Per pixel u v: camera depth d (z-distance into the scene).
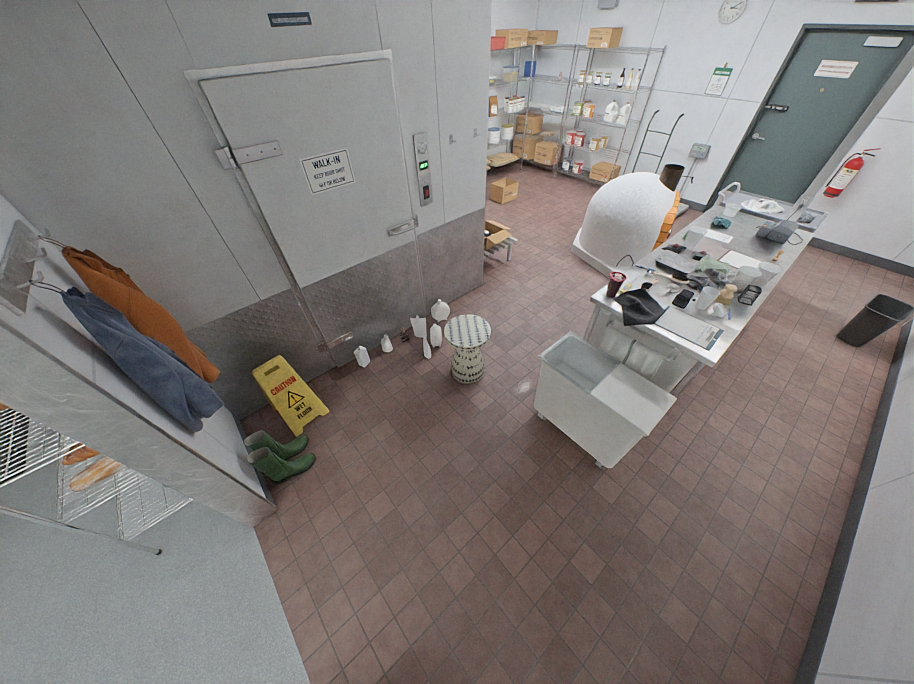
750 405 2.479
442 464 2.223
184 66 1.344
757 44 3.579
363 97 1.805
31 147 1.202
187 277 1.767
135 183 1.438
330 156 1.861
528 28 5.166
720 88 3.962
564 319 3.215
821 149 3.665
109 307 1.131
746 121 3.951
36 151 1.214
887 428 2.175
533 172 6.087
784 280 3.569
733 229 2.597
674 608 1.658
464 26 1.997
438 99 2.148
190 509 2.057
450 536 1.917
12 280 0.959
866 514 1.805
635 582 1.738
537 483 2.118
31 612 1.705
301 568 1.823
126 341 1.175
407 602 1.706
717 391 2.576
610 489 2.078
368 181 2.092
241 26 1.387
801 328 3.042
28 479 2.216
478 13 2.009
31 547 1.922
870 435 2.272
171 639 1.621
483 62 2.211
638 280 2.149
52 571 1.835
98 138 1.298
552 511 1.997
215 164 1.585
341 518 2.001
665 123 4.581
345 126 1.827
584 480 2.123
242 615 1.683
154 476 1.349
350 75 1.707
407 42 1.841
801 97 3.589
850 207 3.650
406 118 2.078
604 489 2.079
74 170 1.302
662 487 2.077
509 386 2.666
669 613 1.645
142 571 1.828
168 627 1.654
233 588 1.765
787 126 3.777
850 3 3.014
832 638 1.457
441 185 2.549
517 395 2.602
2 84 1.091
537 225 4.607
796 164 3.874
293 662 1.555
